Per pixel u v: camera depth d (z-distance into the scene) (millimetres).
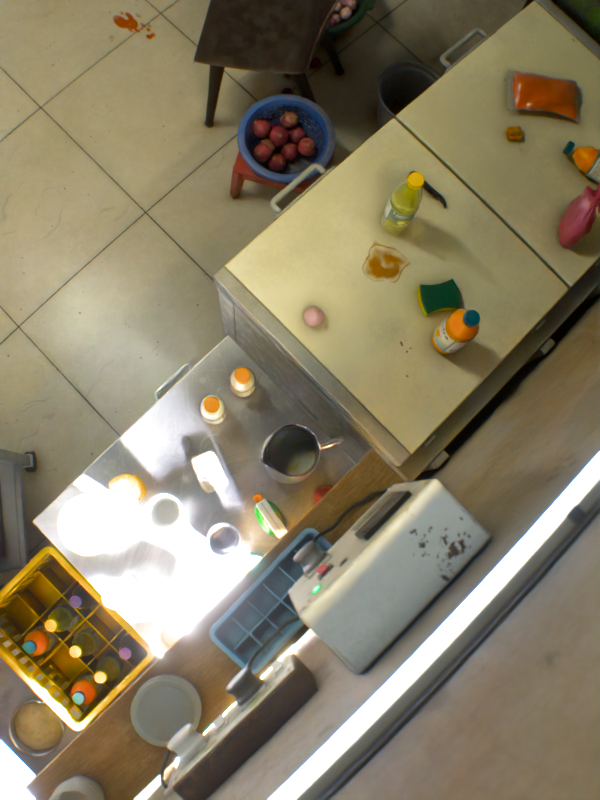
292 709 1001
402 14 2746
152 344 2487
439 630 726
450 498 939
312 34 2227
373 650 905
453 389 1658
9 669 2122
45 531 1603
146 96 2611
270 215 2583
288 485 1661
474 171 1738
